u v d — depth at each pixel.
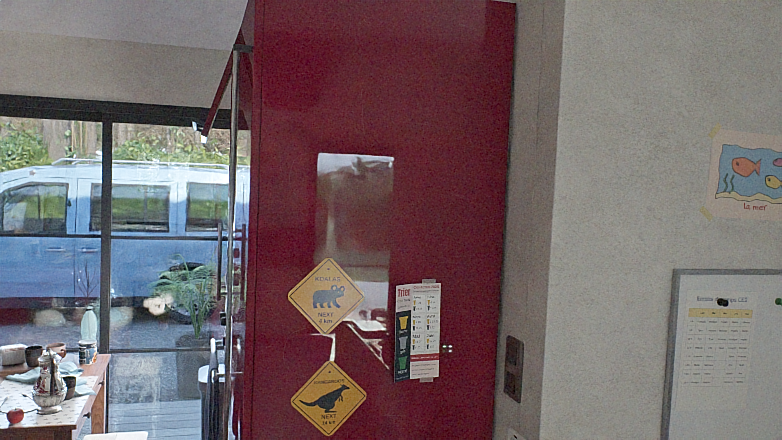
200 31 3.598
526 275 1.605
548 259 1.505
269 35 1.507
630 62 1.516
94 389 3.136
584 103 1.492
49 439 2.688
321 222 1.573
